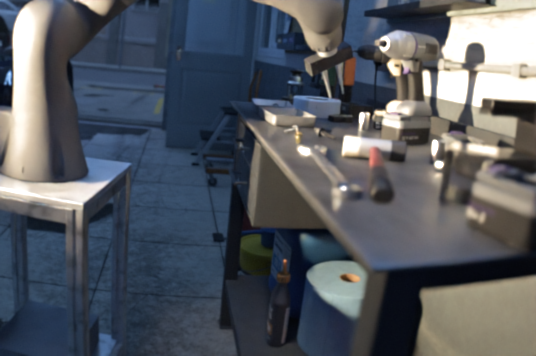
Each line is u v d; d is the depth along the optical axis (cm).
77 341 99.1
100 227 265.8
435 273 46.7
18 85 110.6
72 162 114.3
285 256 154.1
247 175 143.1
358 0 215.1
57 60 110.6
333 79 175.1
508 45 105.9
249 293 164.0
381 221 55.5
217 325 175.3
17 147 109.5
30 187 103.3
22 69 108.9
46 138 110.7
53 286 188.1
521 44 100.8
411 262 43.1
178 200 334.5
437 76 139.9
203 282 212.8
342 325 120.5
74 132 117.4
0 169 110.3
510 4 103.4
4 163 109.9
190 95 514.4
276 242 164.5
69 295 98.4
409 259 43.8
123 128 594.6
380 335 45.5
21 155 108.7
